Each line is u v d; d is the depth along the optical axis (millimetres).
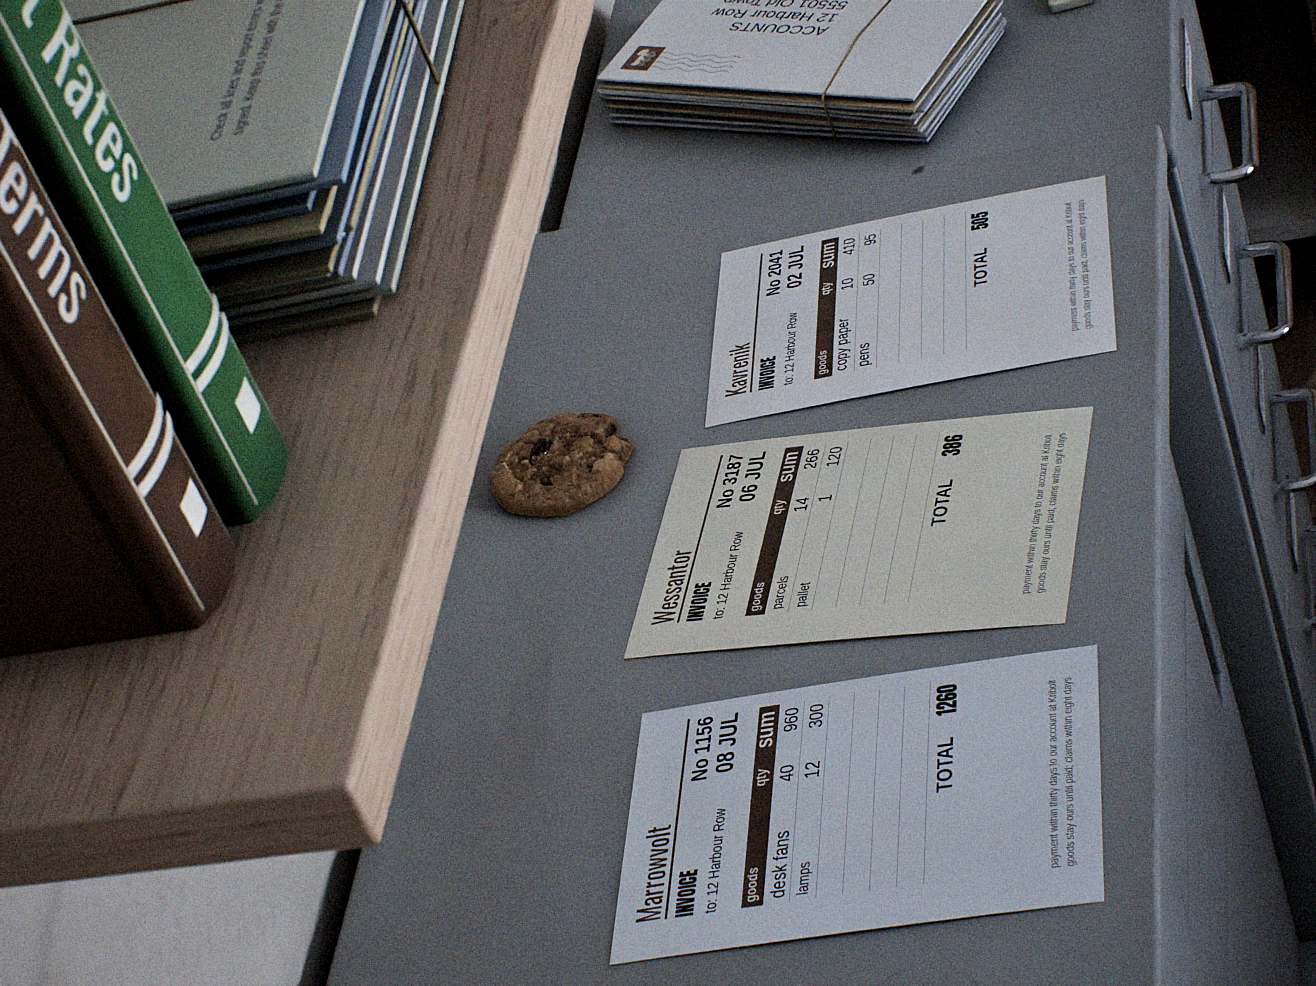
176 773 653
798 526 1432
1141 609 1324
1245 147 1775
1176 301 1660
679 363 1562
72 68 647
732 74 1772
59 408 647
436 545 701
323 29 787
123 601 685
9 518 671
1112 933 1191
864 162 1722
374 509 703
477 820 1349
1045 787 1259
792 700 1344
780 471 1468
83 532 671
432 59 836
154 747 662
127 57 808
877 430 1469
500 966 1278
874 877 1249
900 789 1282
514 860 1323
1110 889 1209
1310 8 2386
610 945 1268
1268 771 1903
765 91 1752
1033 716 1292
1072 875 1219
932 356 1500
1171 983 1275
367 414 733
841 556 1406
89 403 649
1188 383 1698
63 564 679
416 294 766
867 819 1275
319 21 791
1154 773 1249
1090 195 1563
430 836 1351
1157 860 1214
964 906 1223
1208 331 1724
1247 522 1767
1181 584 1687
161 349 680
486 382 751
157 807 647
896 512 1418
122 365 661
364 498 707
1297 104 2653
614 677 1394
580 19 872
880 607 1372
